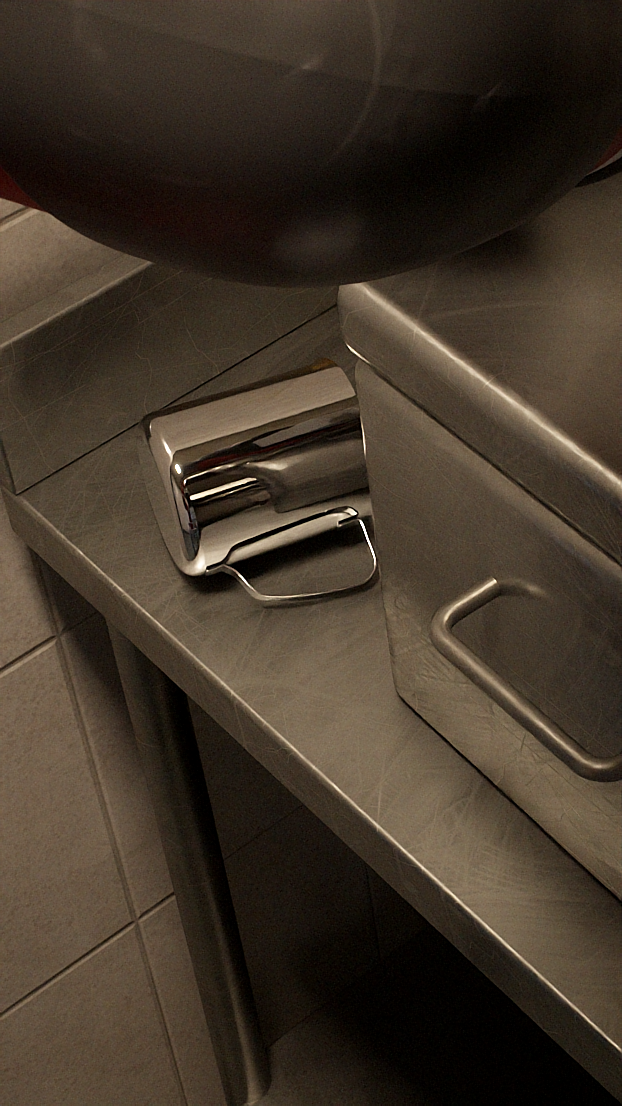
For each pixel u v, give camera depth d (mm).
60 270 1255
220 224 424
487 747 1064
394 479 1001
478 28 408
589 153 473
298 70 399
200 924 1533
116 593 1208
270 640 1168
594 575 889
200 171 414
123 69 408
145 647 1214
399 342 933
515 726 1025
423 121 408
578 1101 1661
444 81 407
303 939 1777
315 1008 1843
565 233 959
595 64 447
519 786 1055
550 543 906
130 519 1244
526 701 916
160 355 1281
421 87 405
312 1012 1742
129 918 1615
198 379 1311
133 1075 1723
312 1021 1735
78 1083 1681
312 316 1346
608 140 482
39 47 414
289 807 1670
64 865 1535
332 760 1107
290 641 1166
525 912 1031
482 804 1078
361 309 948
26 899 1528
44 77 416
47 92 418
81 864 1546
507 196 444
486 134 420
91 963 1614
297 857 1712
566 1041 1014
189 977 1703
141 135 413
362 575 1194
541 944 1018
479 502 941
